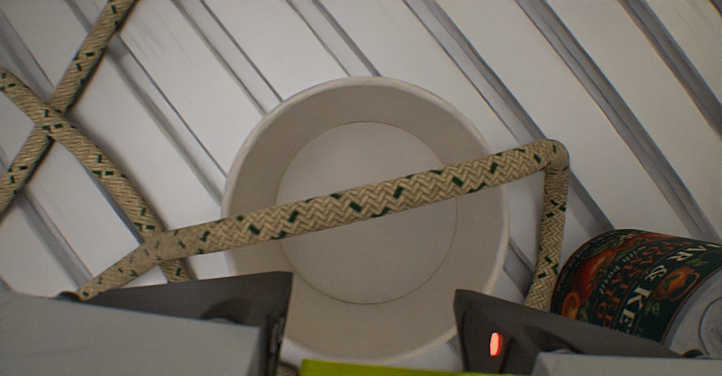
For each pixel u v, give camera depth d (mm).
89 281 227
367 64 239
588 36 237
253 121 238
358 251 233
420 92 176
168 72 237
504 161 167
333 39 249
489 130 238
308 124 209
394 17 237
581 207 250
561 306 220
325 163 232
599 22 237
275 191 231
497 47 237
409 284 233
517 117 249
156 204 238
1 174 242
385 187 159
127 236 238
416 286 233
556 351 94
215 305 103
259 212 163
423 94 176
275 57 237
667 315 145
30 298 83
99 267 239
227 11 237
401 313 215
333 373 61
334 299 233
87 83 237
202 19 249
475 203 206
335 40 249
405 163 232
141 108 237
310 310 208
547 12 240
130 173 238
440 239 233
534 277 233
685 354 98
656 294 156
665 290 153
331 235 233
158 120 240
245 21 237
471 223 212
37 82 249
